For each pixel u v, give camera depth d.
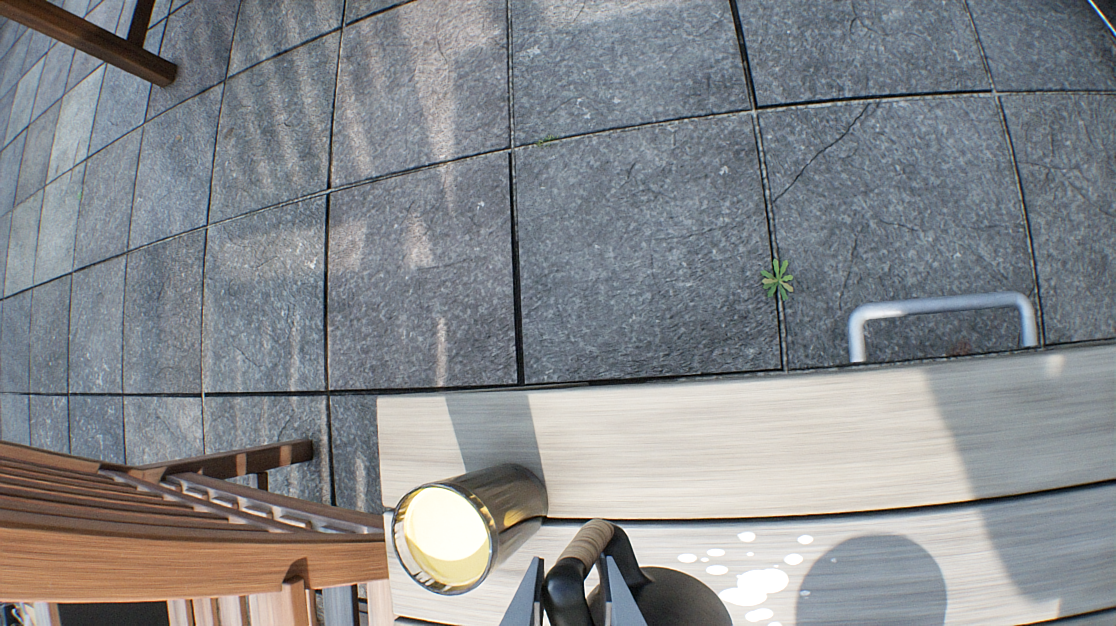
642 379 0.953
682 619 0.203
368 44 1.217
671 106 0.964
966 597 0.310
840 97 0.864
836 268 0.852
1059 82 0.722
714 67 0.943
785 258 0.881
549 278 1.013
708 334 0.913
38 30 1.059
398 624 0.454
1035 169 0.739
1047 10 0.728
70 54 1.934
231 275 1.298
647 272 0.955
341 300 1.165
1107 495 0.279
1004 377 0.318
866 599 0.336
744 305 0.897
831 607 0.343
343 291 1.165
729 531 0.374
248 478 1.227
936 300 0.342
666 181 0.957
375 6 1.225
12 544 0.191
